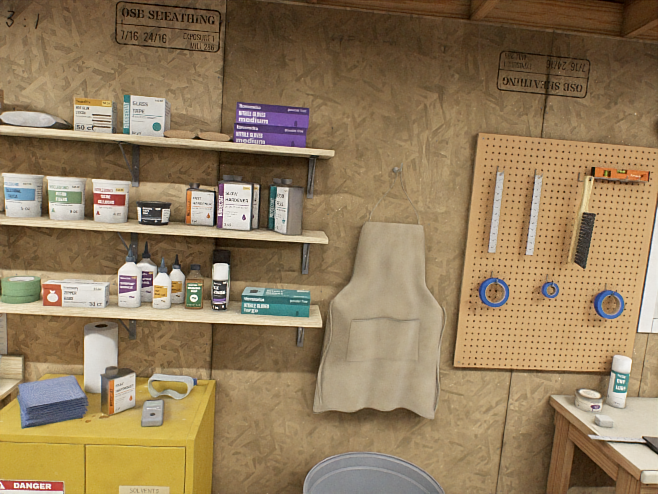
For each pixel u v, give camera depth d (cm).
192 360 186.6
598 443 168.8
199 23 170.4
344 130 179.5
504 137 182.3
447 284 190.8
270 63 174.2
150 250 179.7
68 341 181.8
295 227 161.9
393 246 180.0
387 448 198.3
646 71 185.8
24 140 170.9
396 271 180.0
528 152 183.9
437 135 182.6
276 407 192.0
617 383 191.8
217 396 189.4
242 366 188.6
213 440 191.7
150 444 143.7
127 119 156.2
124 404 158.2
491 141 182.1
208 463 180.2
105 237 177.7
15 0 164.5
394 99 179.5
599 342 197.0
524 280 190.7
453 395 197.5
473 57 179.8
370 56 176.7
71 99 170.3
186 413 160.1
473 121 183.0
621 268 193.4
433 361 185.6
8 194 157.1
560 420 197.5
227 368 188.2
